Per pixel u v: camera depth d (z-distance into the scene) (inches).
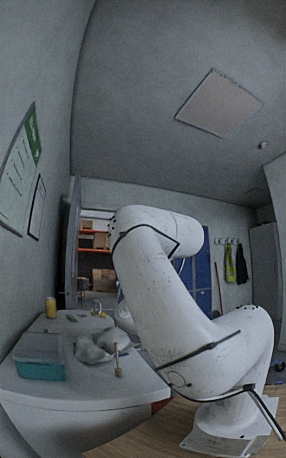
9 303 16.83
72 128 56.54
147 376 13.29
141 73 37.27
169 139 66.90
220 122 55.10
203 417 5.62
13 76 9.16
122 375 13.18
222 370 3.70
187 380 3.82
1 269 15.73
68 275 47.13
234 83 37.52
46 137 29.45
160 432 5.88
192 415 7.72
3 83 8.21
